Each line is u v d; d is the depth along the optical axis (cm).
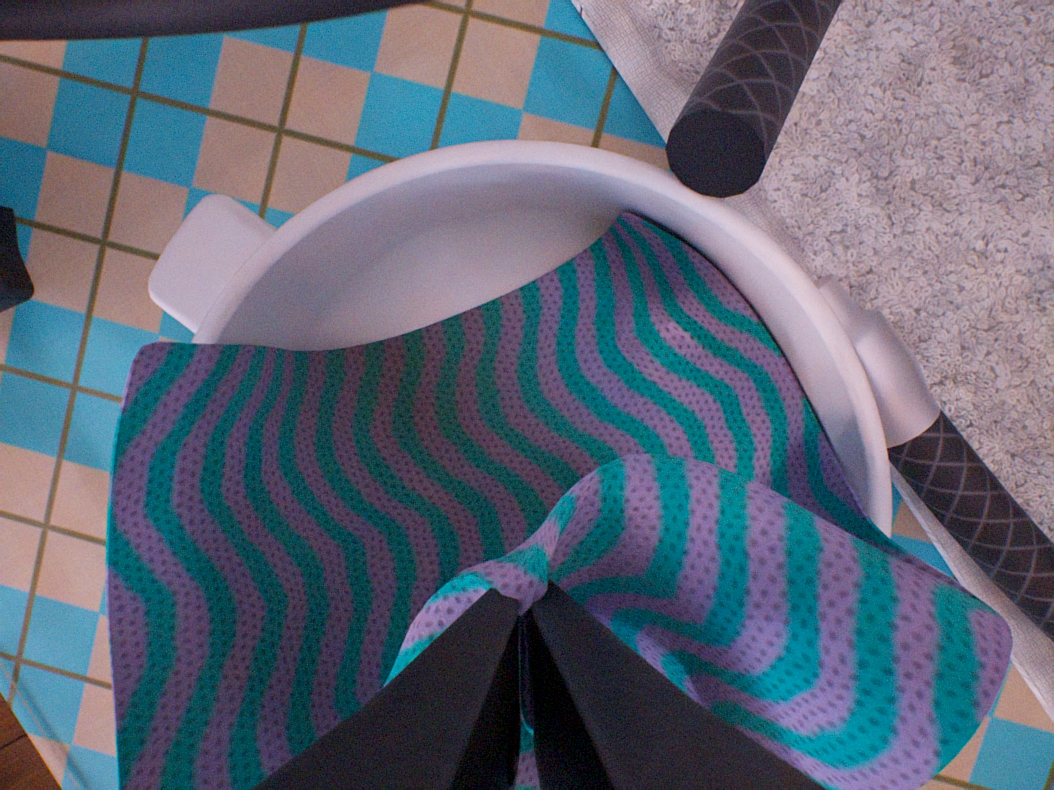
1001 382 15.7
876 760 8.2
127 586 10.8
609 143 16.1
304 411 14.6
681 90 15.5
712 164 10.1
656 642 11.4
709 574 9.0
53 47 16.6
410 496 15.7
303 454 14.4
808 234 15.6
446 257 15.7
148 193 16.8
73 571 17.6
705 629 9.5
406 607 14.6
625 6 15.4
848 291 15.7
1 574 17.8
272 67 16.4
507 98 16.1
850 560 8.6
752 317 13.1
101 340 17.1
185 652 11.3
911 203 15.5
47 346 17.2
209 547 12.0
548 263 15.8
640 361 15.5
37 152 16.8
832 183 15.5
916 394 14.1
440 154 10.8
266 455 13.4
